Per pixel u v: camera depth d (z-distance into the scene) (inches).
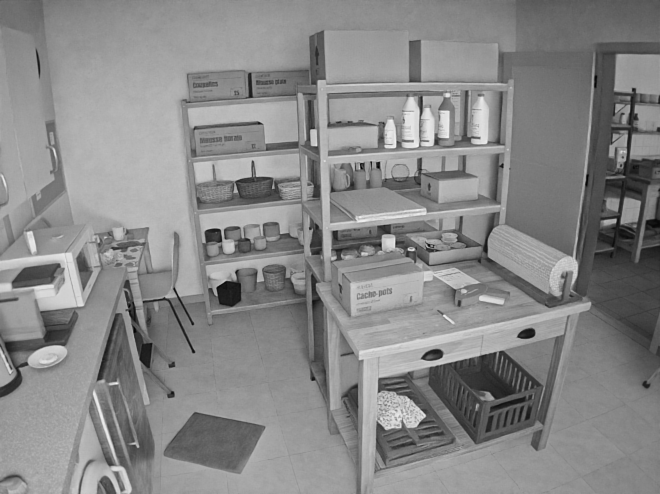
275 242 150.04
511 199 160.48
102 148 135.16
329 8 137.34
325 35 75.97
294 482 84.24
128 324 96.91
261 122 144.54
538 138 144.53
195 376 118.18
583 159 130.71
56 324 67.71
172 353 128.82
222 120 141.43
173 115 137.29
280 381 115.31
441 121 87.47
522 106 147.24
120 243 130.67
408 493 80.11
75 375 58.47
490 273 87.45
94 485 52.75
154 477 85.40
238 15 131.88
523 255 79.67
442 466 85.71
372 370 68.00
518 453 86.65
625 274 163.09
